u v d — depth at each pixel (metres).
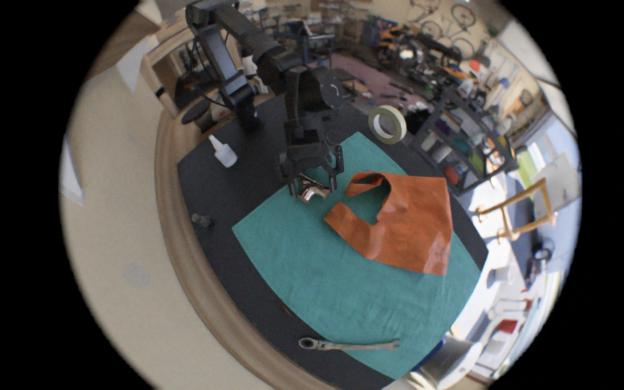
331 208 0.340
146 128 0.265
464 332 0.593
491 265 0.902
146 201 0.194
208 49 0.172
